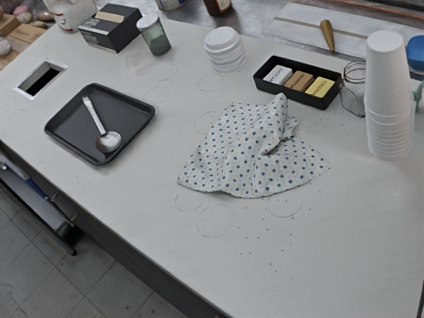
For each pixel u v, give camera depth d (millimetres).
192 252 862
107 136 1159
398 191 801
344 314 692
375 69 708
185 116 1121
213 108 1107
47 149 1223
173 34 1393
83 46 1544
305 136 958
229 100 1107
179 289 1115
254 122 966
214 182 939
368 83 747
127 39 1434
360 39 1146
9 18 2021
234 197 915
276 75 1081
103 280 2240
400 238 743
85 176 1099
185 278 830
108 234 1283
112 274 2247
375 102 756
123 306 2106
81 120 1250
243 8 1419
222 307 769
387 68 694
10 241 2635
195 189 955
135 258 1282
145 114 1172
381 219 778
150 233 923
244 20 1371
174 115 1137
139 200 991
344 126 941
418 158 831
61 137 1230
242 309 755
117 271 2250
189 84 1199
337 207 824
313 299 726
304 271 764
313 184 874
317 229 808
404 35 1104
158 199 975
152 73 1289
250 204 891
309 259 776
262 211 872
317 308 714
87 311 2147
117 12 1450
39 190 2222
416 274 693
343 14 1238
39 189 2217
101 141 1147
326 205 834
